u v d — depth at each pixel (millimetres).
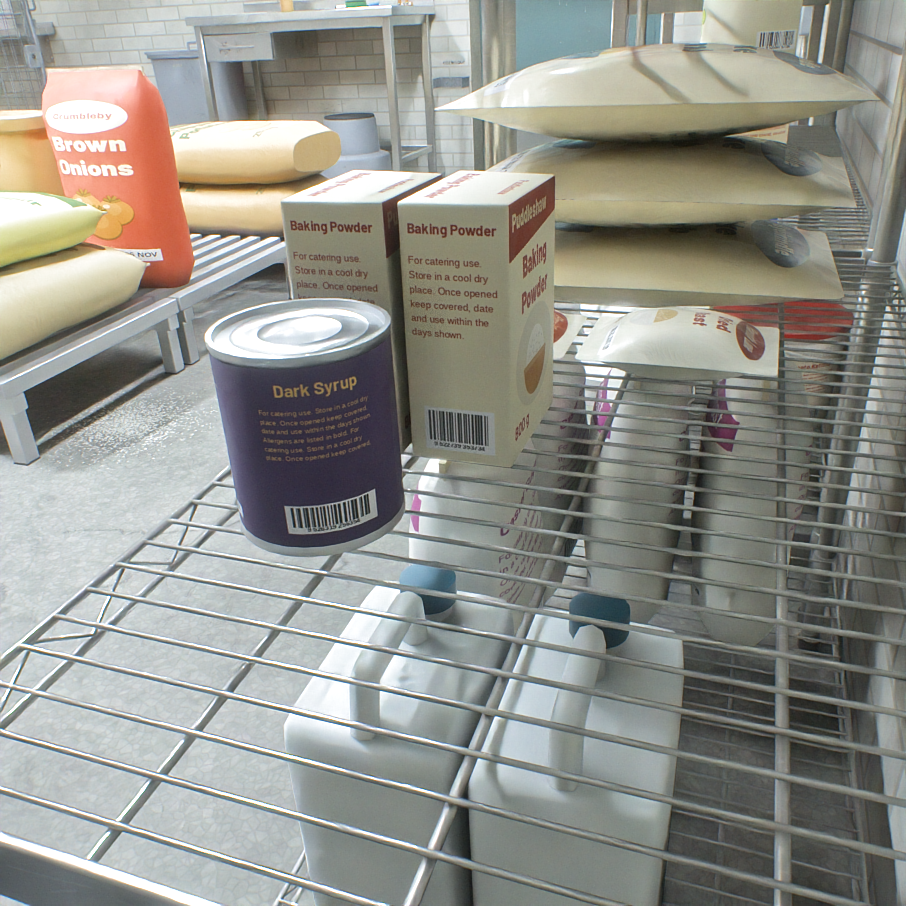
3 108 5644
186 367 2316
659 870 536
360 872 621
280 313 488
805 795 973
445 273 501
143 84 2081
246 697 371
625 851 518
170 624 1309
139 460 1821
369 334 450
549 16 4470
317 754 578
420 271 506
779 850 296
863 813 878
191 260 2322
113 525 1583
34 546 1530
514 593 796
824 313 1431
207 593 1377
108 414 2051
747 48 735
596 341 681
